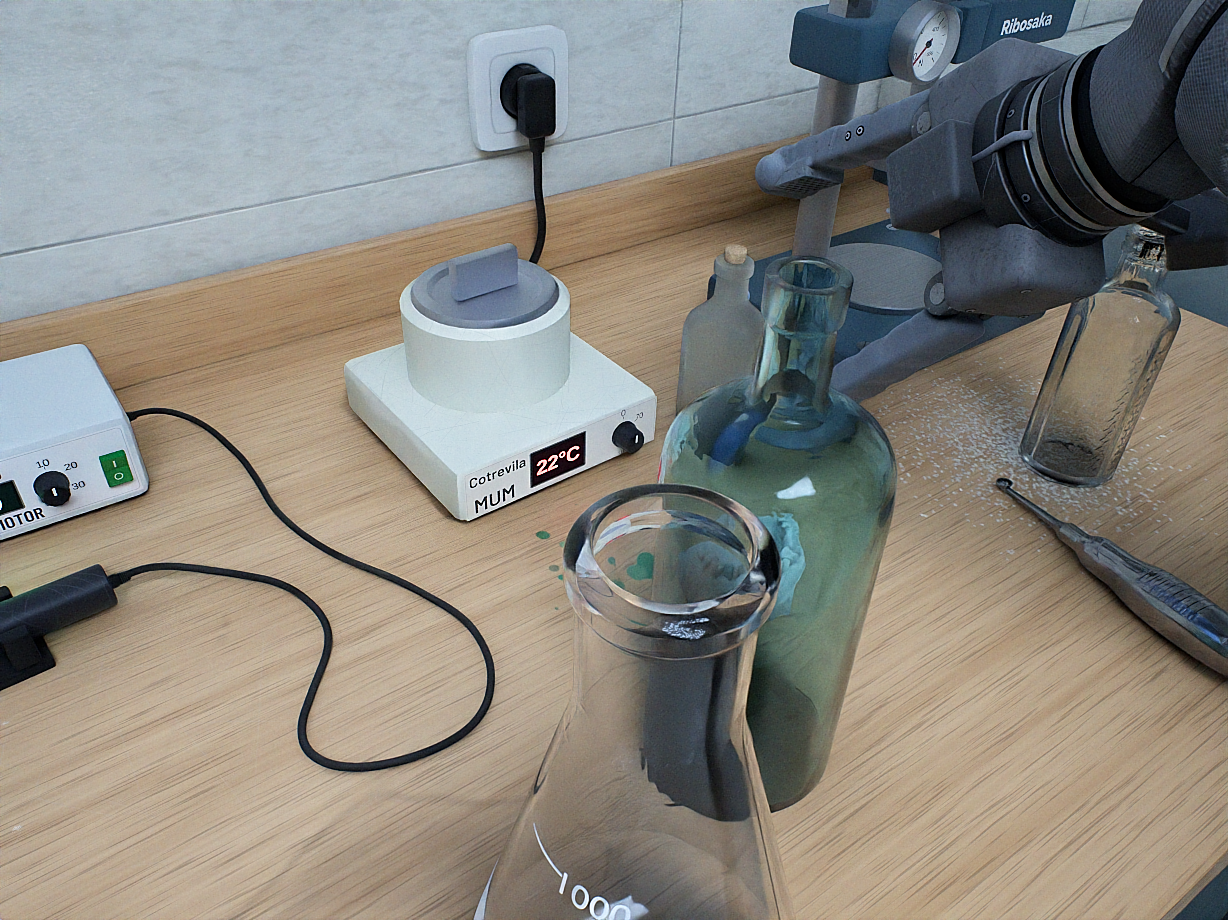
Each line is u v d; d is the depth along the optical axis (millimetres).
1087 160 344
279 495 587
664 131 859
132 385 677
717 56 851
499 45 715
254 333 708
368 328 749
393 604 517
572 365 630
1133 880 406
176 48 604
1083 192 344
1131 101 316
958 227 390
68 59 575
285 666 482
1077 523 587
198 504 578
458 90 725
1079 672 494
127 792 425
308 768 436
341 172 705
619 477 610
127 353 662
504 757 443
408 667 483
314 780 431
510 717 461
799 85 926
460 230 764
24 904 386
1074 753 455
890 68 612
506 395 578
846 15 598
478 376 568
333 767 434
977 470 626
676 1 798
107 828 412
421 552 550
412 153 729
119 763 436
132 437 555
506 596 524
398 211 747
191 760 438
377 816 418
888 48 603
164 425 640
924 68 618
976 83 384
